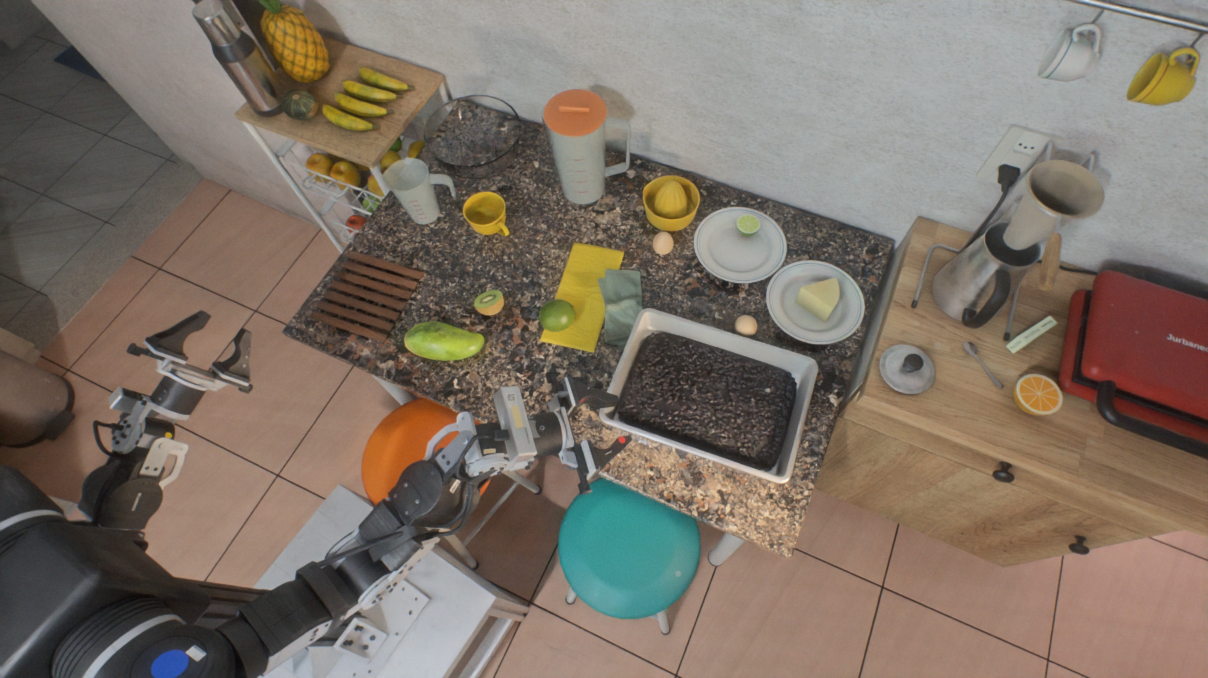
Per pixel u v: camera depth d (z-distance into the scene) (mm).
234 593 898
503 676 1651
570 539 1354
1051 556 1404
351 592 762
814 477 1102
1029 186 894
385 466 1429
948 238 1220
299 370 2057
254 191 2282
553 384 866
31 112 2609
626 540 1342
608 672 1649
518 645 1682
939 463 1247
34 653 577
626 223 1353
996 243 1095
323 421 1977
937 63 974
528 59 1341
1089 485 1016
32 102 2636
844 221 1353
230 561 1797
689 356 1200
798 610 1703
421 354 1185
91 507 863
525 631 1697
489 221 1359
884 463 1359
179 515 1858
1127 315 1015
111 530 720
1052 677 1618
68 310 2177
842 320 1224
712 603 1716
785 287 1260
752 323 1179
